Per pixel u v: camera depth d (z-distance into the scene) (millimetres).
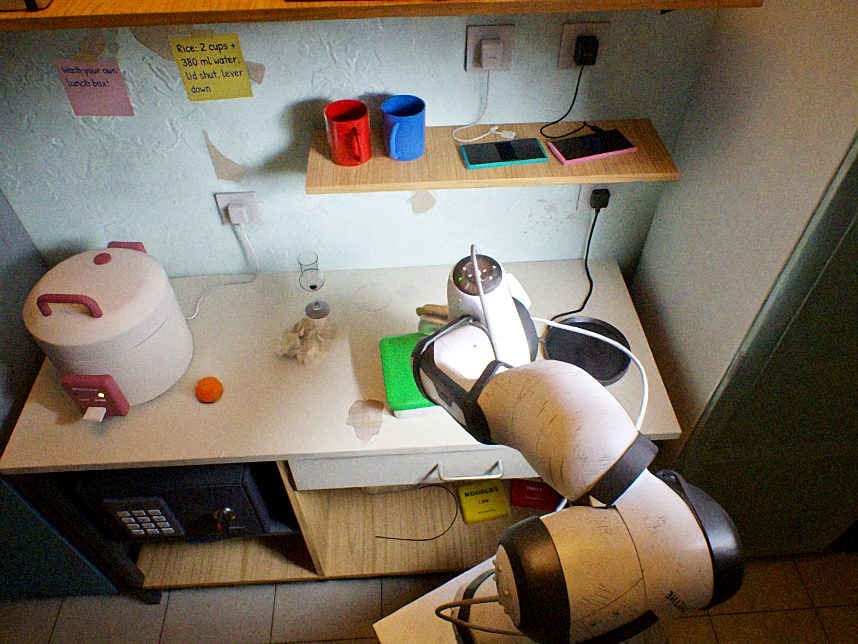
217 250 1449
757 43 990
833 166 830
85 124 1200
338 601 1766
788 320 1022
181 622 1730
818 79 850
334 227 1419
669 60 1173
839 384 1160
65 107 1172
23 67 1112
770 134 968
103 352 1100
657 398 1251
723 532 536
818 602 1752
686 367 1304
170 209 1357
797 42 890
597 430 558
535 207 1410
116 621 1732
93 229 1384
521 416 633
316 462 1225
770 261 985
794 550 1771
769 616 1729
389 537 1743
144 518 1355
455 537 1744
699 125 1197
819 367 1117
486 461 1260
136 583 1641
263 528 1459
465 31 1113
